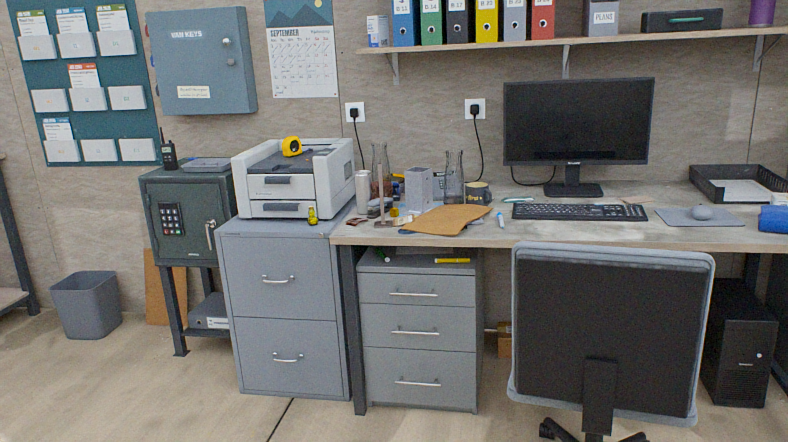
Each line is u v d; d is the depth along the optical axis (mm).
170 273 2613
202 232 2478
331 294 2174
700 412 2141
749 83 2230
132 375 2589
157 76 2586
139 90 2708
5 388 2546
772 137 2276
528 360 1453
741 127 2285
